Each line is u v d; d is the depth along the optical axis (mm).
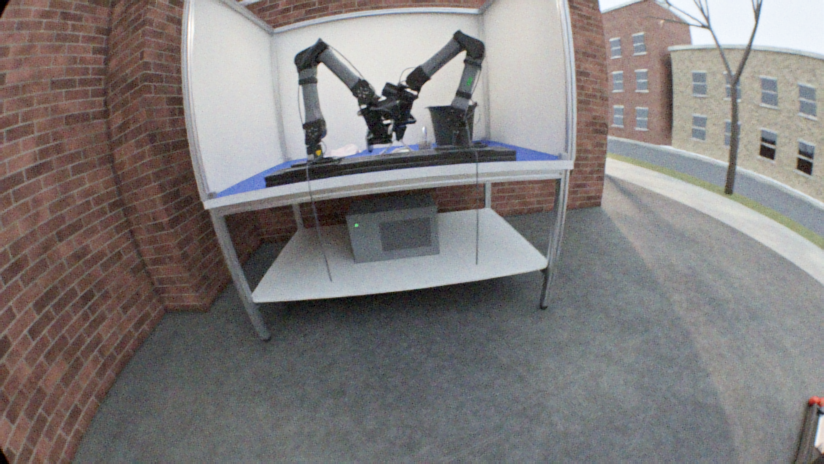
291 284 1166
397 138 1045
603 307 1153
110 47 540
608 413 644
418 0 1600
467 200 2316
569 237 1917
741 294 881
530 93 1135
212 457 515
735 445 258
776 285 765
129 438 408
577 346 965
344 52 1453
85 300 575
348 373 958
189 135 699
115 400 530
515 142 1408
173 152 1069
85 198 625
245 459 550
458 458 618
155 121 883
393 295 1443
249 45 1055
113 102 697
